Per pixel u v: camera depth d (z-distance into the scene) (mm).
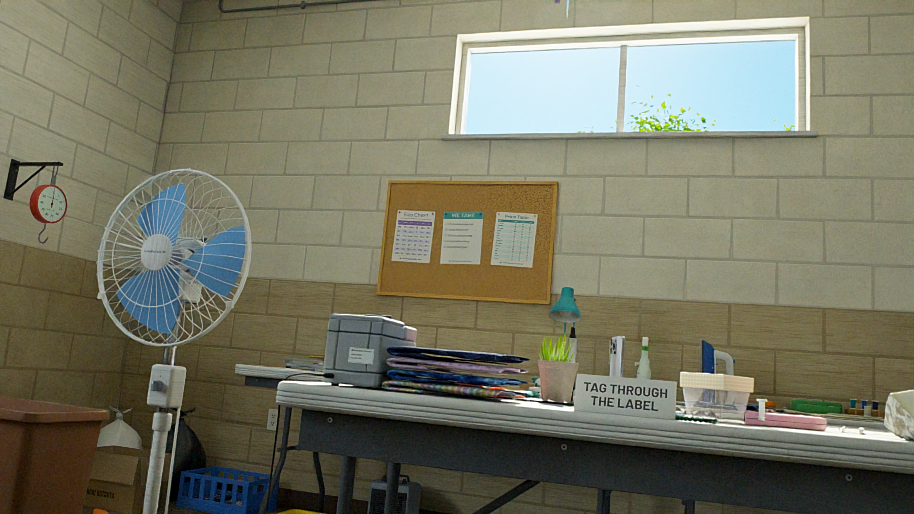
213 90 4428
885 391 3089
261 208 4173
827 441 1033
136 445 3864
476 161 3838
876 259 3195
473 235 3752
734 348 3302
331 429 1305
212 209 4270
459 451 1230
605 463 1158
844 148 3319
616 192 3591
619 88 3839
